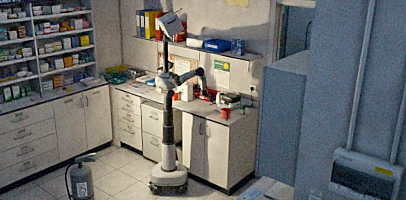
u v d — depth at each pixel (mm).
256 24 4186
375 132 2003
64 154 4782
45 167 4611
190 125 4379
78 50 5115
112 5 5391
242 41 4152
